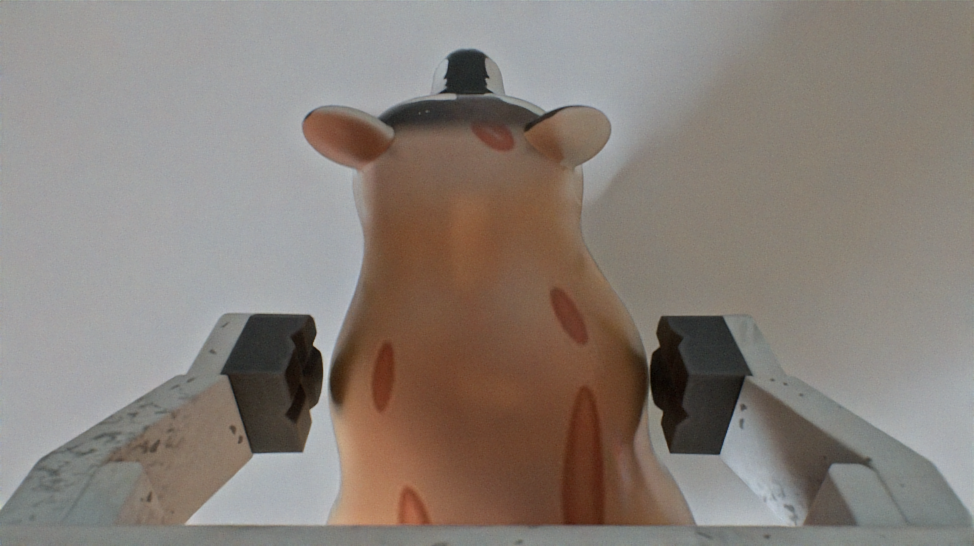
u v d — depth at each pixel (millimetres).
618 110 179
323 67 179
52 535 60
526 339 93
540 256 98
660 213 180
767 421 89
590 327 99
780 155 179
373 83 179
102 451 77
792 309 180
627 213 180
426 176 96
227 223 181
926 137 178
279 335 98
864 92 178
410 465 93
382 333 98
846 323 180
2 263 182
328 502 183
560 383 93
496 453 91
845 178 179
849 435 80
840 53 178
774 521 182
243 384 92
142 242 181
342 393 103
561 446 92
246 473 183
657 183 179
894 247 179
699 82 178
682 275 180
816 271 180
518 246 96
